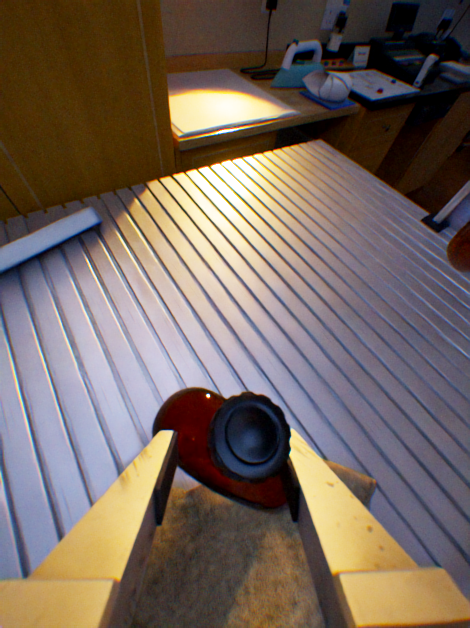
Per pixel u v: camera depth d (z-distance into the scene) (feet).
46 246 1.598
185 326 1.478
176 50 3.229
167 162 2.464
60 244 1.757
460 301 1.837
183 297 1.631
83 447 1.105
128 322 1.452
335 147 3.994
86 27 1.503
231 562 0.938
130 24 1.603
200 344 1.428
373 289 1.807
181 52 3.275
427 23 5.299
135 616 0.808
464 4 5.488
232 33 3.440
